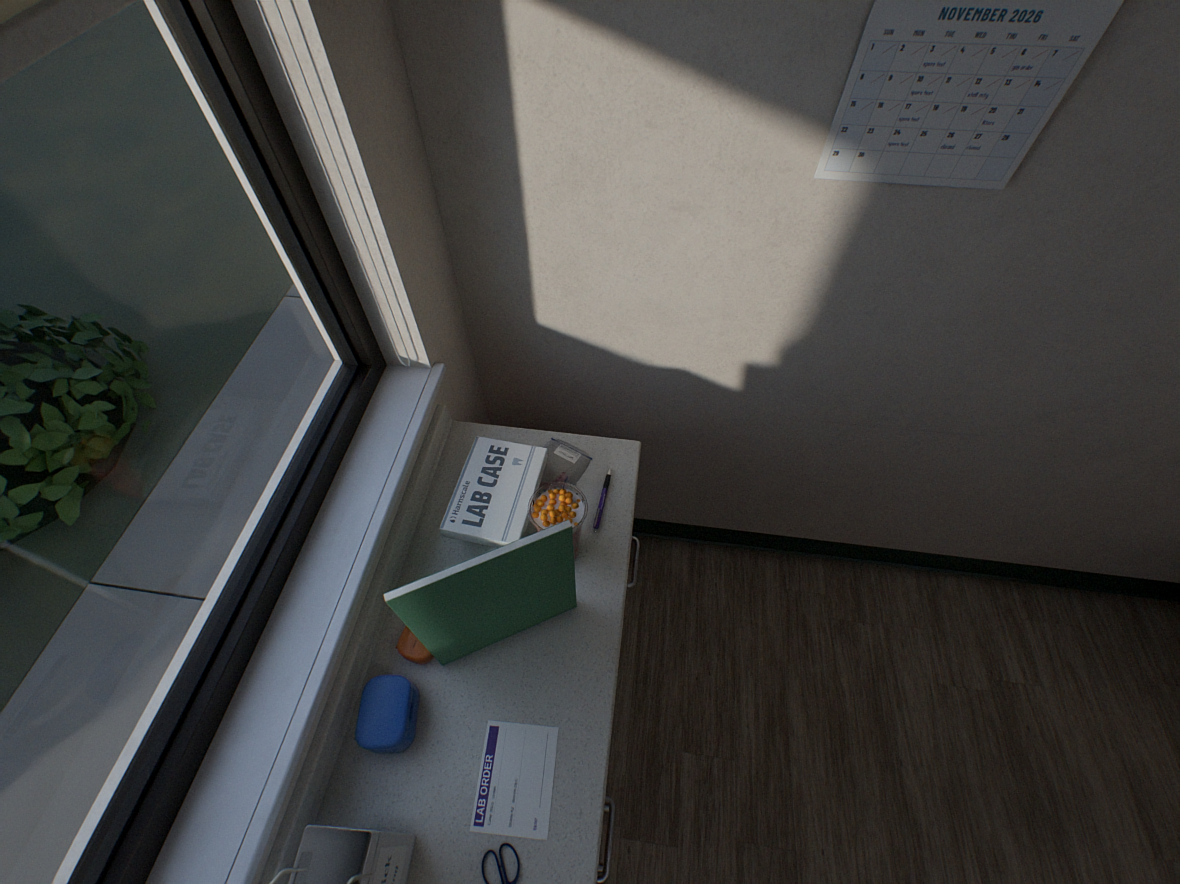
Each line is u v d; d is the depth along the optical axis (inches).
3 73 14.81
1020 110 29.85
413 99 34.26
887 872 55.44
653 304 44.70
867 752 61.55
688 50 30.12
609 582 37.75
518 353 51.62
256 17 24.37
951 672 66.31
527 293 45.63
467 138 35.78
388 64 30.79
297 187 29.64
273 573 31.25
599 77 31.81
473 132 35.41
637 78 31.58
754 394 51.57
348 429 37.88
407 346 40.62
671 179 36.10
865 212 36.03
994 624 69.54
